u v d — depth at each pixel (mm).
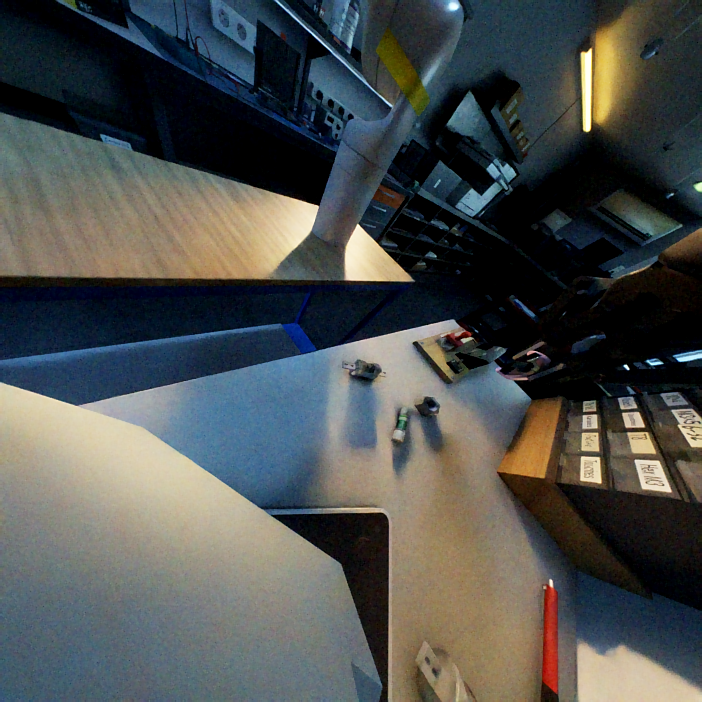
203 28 823
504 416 352
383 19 209
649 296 121
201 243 270
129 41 556
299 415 193
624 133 1978
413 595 154
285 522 130
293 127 872
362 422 219
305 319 1407
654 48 954
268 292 318
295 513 135
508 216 3247
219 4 776
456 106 1409
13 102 713
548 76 1529
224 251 281
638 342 122
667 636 174
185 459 59
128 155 306
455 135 1590
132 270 205
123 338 858
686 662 159
